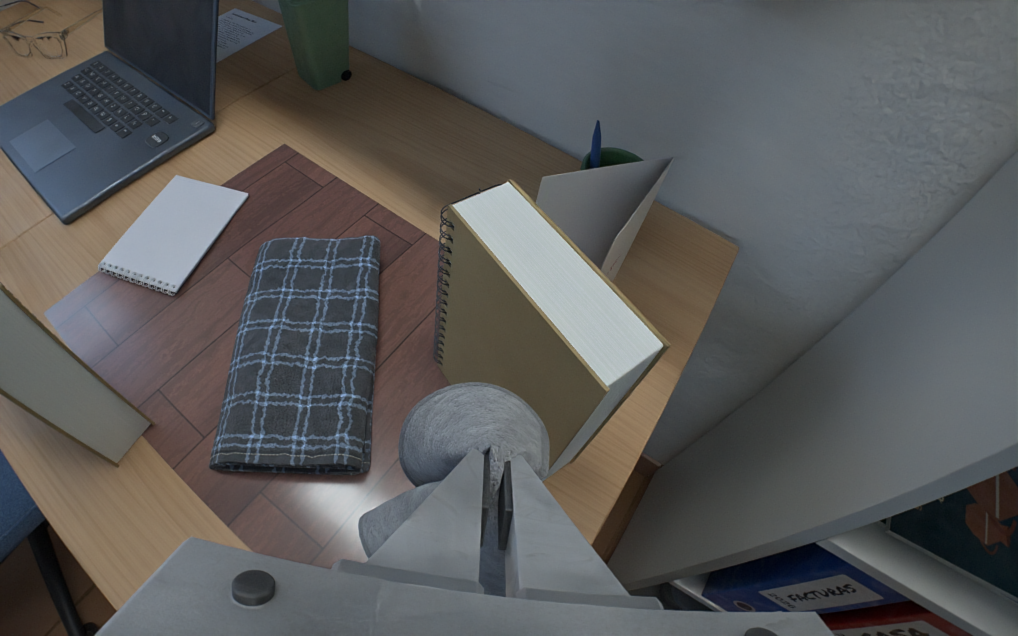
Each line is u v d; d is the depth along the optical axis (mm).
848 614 476
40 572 843
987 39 352
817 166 518
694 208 648
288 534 371
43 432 385
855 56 431
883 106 441
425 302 523
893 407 383
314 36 657
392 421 441
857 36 419
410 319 508
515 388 343
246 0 887
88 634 756
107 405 349
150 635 52
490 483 143
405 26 738
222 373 447
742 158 567
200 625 55
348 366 433
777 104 505
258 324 448
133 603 56
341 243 514
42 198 531
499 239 302
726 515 587
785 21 451
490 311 325
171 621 55
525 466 148
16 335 258
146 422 399
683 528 702
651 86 579
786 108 502
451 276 356
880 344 467
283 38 811
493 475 144
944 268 416
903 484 313
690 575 607
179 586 61
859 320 548
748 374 771
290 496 390
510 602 71
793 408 593
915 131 435
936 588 364
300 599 64
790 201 562
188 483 382
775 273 633
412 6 707
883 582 381
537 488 136
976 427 272
